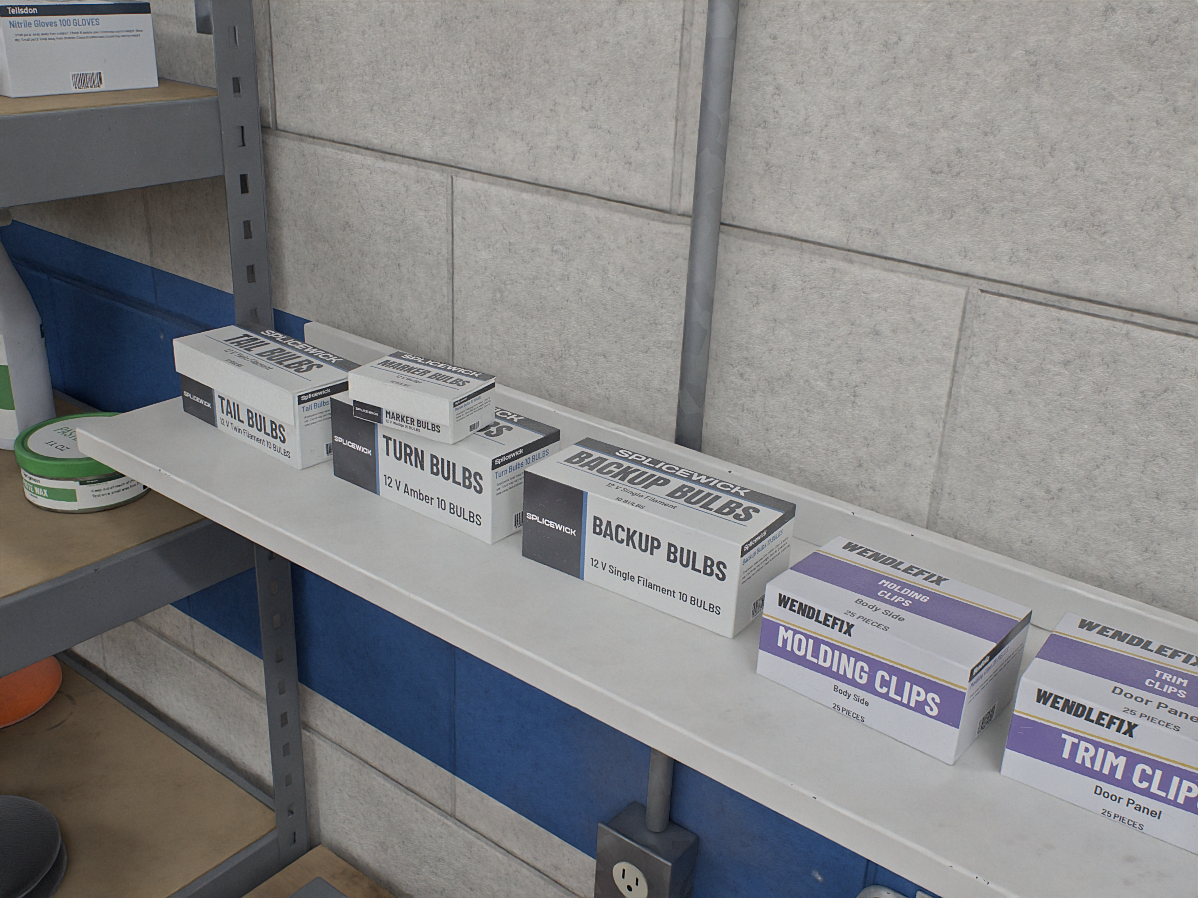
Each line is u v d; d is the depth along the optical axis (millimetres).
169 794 1283
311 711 1230
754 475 739
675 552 625
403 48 877
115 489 1059
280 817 1226
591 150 798
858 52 664
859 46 662
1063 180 616
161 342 1201
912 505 726
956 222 658
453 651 1052
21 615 929
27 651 942
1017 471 678
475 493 698
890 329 701
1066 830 500
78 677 1468
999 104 625
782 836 873
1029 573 641
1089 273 622
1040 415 660
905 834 493
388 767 1171
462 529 715
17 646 934
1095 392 638
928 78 644
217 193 1070
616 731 951
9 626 923
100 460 823
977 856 483
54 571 962
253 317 1053
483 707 1049
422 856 1180
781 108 703
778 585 572
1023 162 626
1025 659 618
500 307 893
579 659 599
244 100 954
